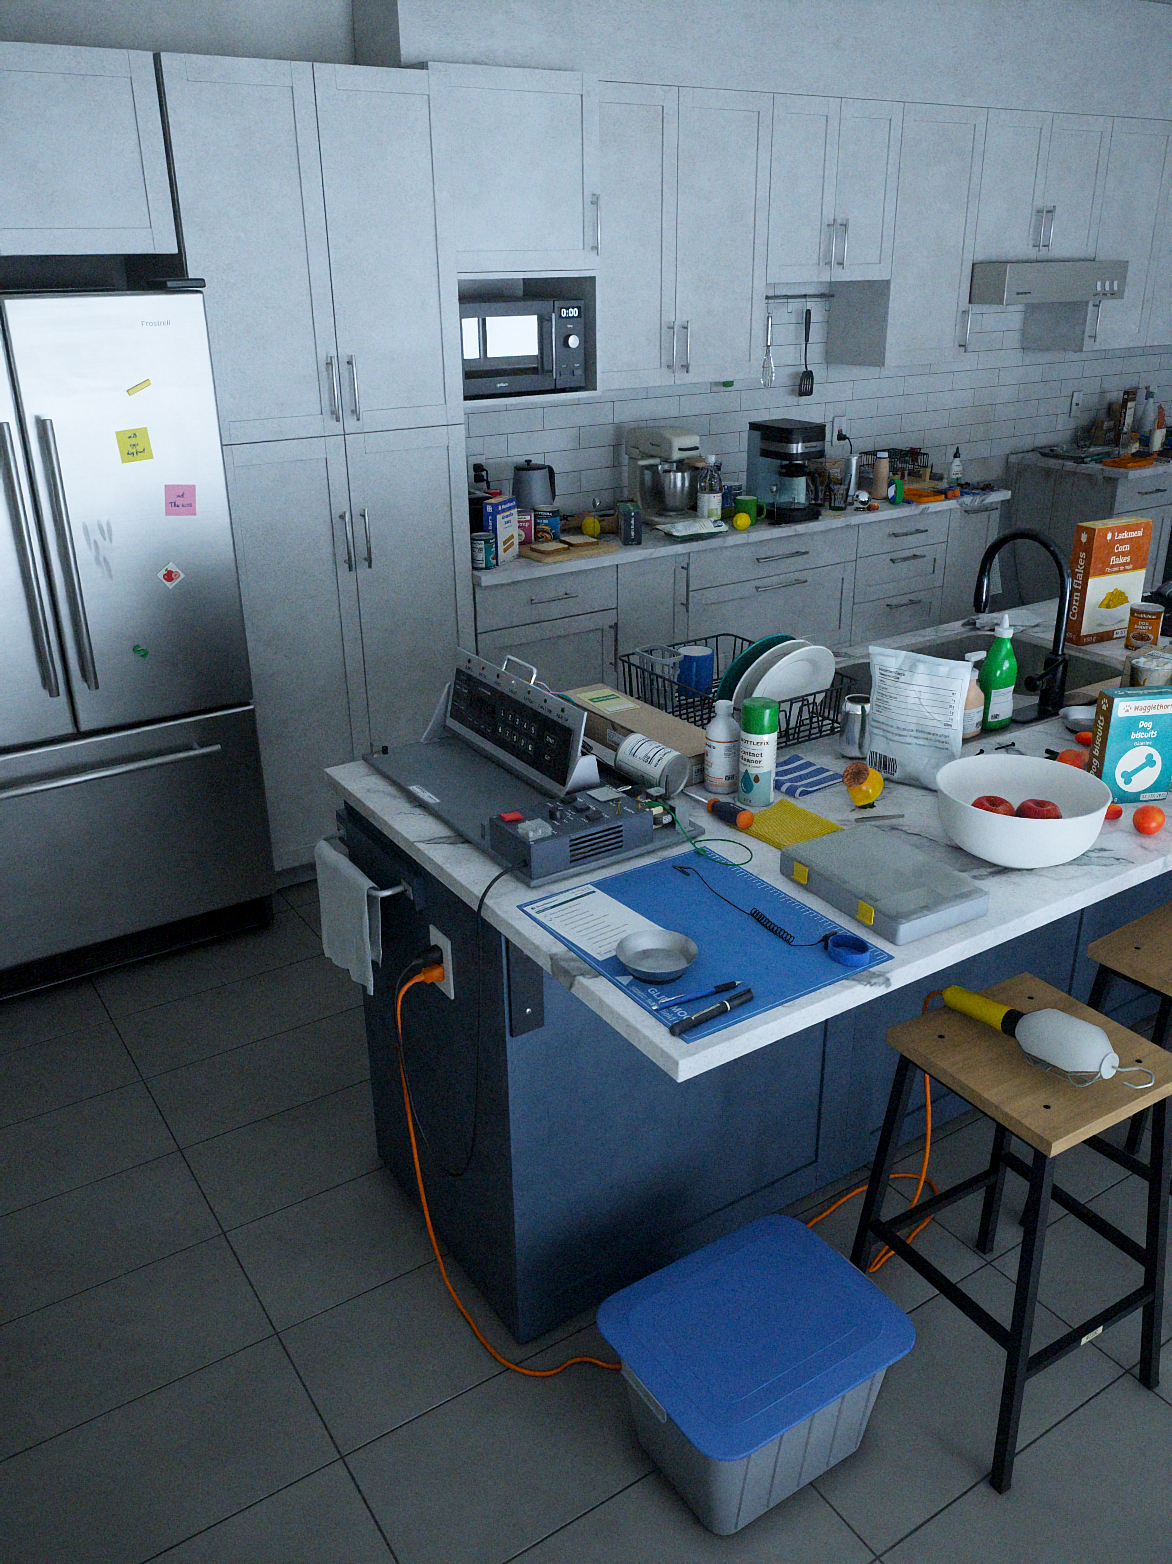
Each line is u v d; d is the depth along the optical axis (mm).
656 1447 1984
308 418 3381
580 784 2083
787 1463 1901
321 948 3545
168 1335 2276
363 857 2311
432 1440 2067
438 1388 2162
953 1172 2650
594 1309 2319
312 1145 2758
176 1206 2586
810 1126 2532
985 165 4785
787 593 4573
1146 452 5693
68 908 3216
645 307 4169
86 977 3418
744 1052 1562
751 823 2086
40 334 2763
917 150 4591
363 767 2379
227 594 3183
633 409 4648
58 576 2945
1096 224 5229
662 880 1930
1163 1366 2184
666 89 3948
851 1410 1950
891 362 4842
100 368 2852
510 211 3654
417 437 3572
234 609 3206
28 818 3087
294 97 3104
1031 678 2555
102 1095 2934
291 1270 2419
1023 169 4913
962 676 2142
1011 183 4901
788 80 4207
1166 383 6362
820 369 5081
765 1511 1934
